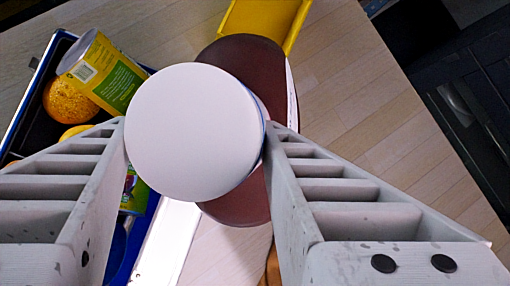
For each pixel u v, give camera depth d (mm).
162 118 126
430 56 1609
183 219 425
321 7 886
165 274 414
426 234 98
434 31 1984
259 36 242
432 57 1528
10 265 73
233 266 768
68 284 77
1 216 89
